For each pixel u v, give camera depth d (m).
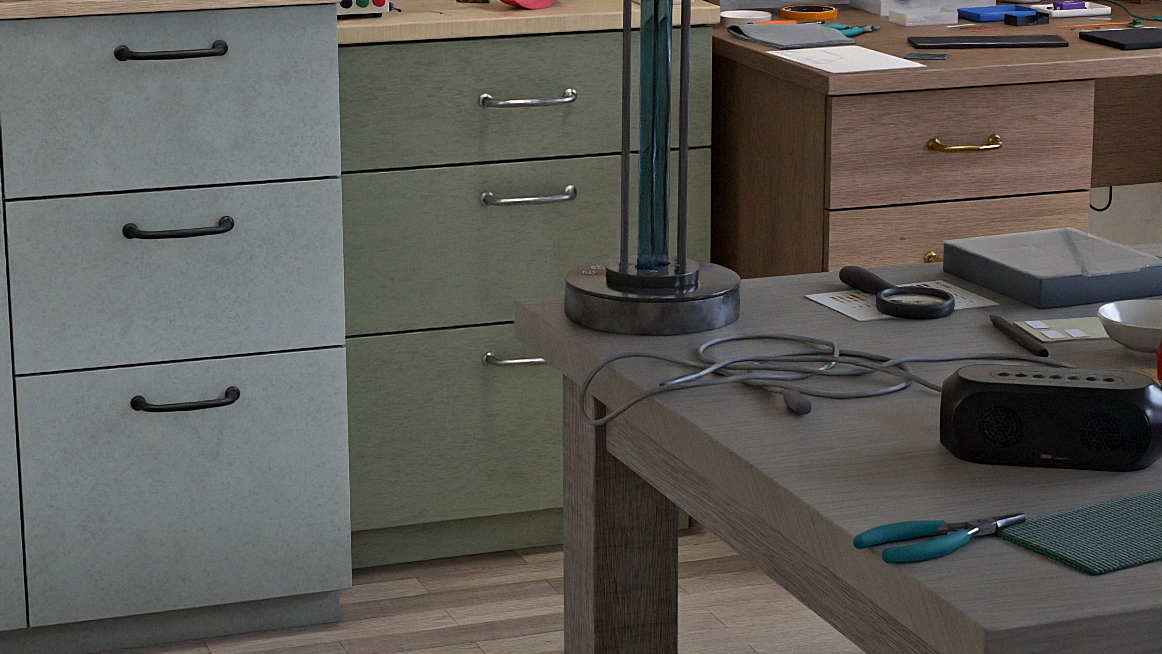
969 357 2.342
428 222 3.942
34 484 3.627
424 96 3.896
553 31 3.934
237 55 3.585
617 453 2.465
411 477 4.026
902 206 3.879
